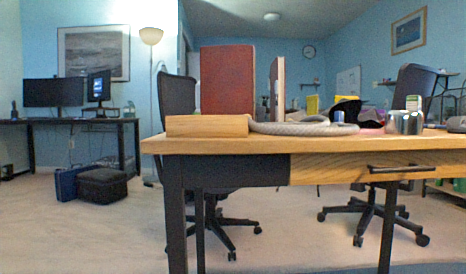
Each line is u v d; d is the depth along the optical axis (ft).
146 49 10.178
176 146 1.356
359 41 12.695
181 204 1.484
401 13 9.414
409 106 2.128
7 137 9.234
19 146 9.831
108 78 8.589
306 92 17.452
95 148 10.436
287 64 17.248
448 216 5.630
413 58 8.894
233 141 1.366
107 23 10.023
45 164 10.411
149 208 6.671
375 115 2.668
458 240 4.553
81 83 9.356
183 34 12.344
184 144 1.357
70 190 6.984
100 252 4.339
